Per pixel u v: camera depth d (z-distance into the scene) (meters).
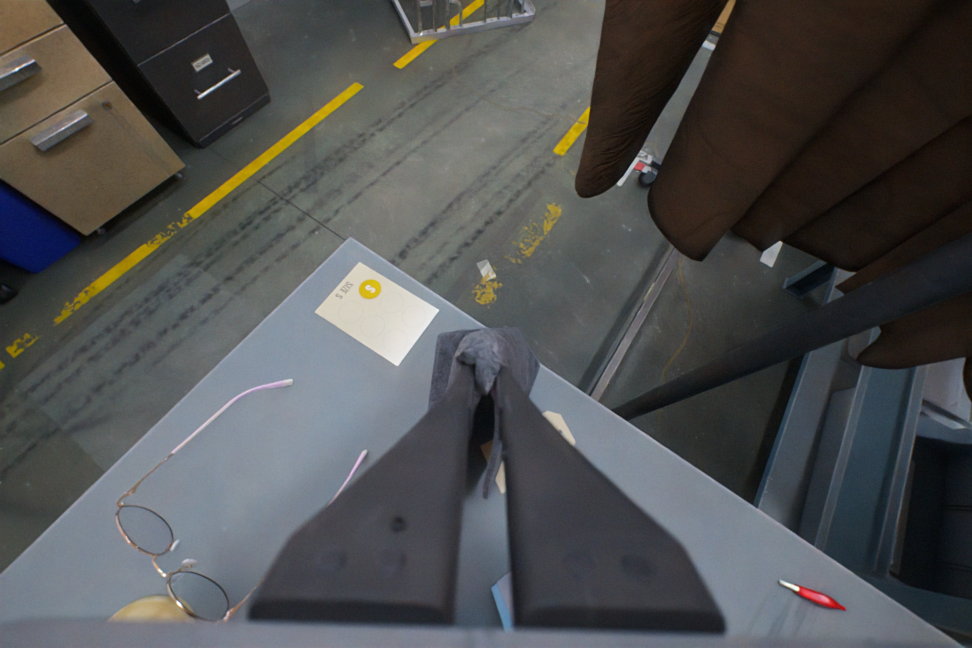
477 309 1.370
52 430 1.143
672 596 0.056
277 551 0.322
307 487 0.343
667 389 0.569
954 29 0.276
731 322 1.398
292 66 1.842
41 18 0.989
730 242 1.543
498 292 1.401
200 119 1.531
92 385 1.201
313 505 0.337
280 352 0.391
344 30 1.971
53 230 1.308
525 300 1.394
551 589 0.057
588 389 1.271
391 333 0.404
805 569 0.335
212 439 0.355
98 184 1.284
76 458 1.116
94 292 1.325
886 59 0.293
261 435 0.358
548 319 1.367
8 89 1.008
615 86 0.406
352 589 0.057
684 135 0.415
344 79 1.822
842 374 1.078
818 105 0.296
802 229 0.466
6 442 1.124
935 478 0.972
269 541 0.325
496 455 0.227
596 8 2.158
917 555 0.899
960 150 0.335
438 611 0.056
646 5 0.336
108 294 1.326
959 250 0.239
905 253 0.400
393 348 0.398
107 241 1.409
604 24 0.401
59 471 1.100
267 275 1.384
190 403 0.367
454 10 2.086
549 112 1.798
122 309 1.306
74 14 1.253
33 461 1.107
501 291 1.404
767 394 1.294
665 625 0.056
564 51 1.988
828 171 0.384
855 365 1.089
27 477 1.090
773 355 0.384
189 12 1.316
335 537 0.066
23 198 1.213
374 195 1.553
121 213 1.461
